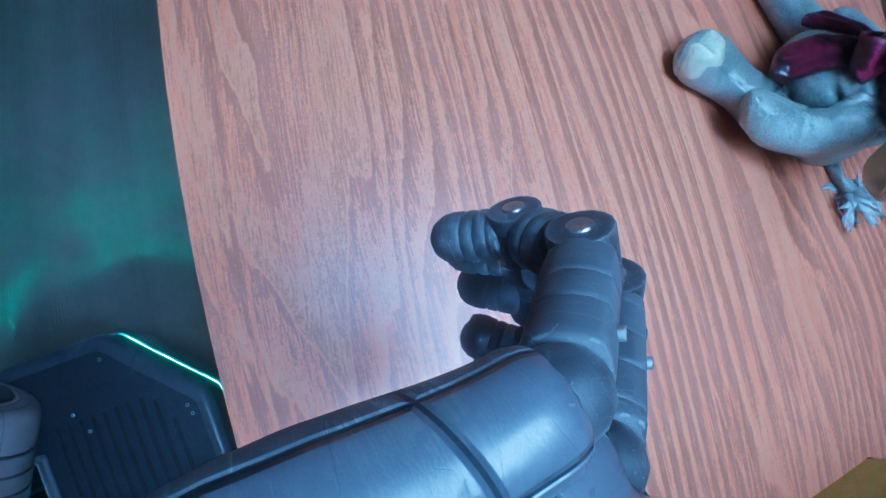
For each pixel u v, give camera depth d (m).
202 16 0.343
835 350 0.403
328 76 0.354
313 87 0.350
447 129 0.364
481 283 0.147
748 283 0.394
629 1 0.419
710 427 0.365
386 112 0.358
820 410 0.389
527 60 0.388
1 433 0.220
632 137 0.394
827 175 0.434
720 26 0.437
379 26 0.368
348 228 0.338
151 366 0.758
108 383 0.736
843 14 0.403
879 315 0.421
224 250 0.320
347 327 0.327
